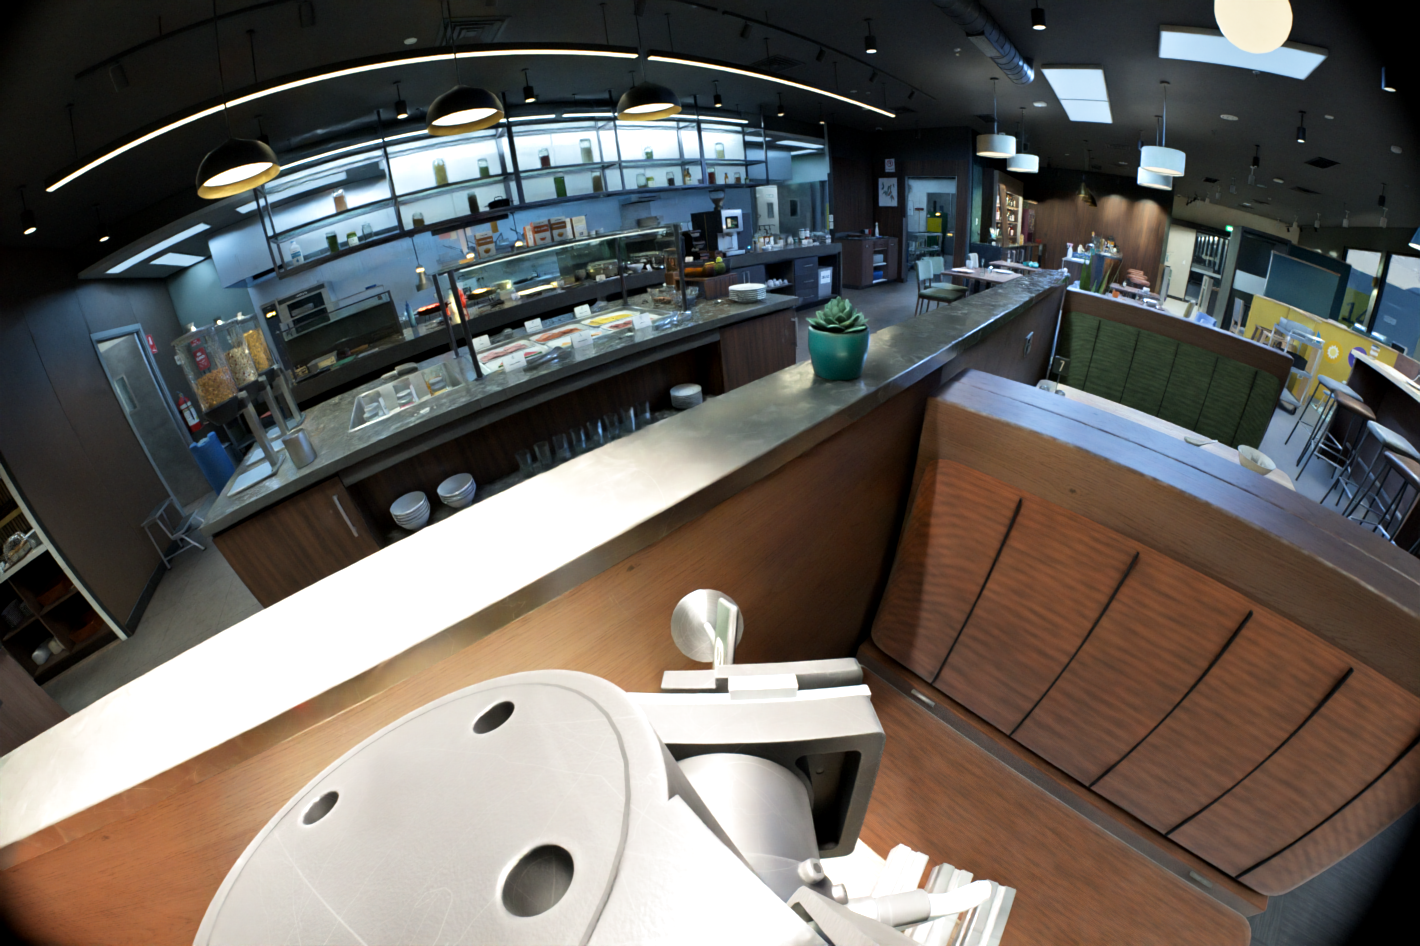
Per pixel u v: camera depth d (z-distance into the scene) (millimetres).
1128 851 369
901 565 776
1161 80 1566
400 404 1471
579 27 2120
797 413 467
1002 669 614
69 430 1306
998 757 653
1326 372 1926
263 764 208
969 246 6280
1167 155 1843
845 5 1944
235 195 2220
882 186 6829
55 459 1136
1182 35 875
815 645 787
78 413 1420
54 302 1133
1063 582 506
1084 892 347
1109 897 318
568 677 51
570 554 313
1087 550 471
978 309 843
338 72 1266
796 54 2937
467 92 1194
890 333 703
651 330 1827
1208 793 279
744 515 466
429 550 333
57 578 1174
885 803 609
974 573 636
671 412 2070
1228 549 293
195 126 1265
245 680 210
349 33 1316
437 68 2159
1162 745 362
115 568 1542
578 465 426
